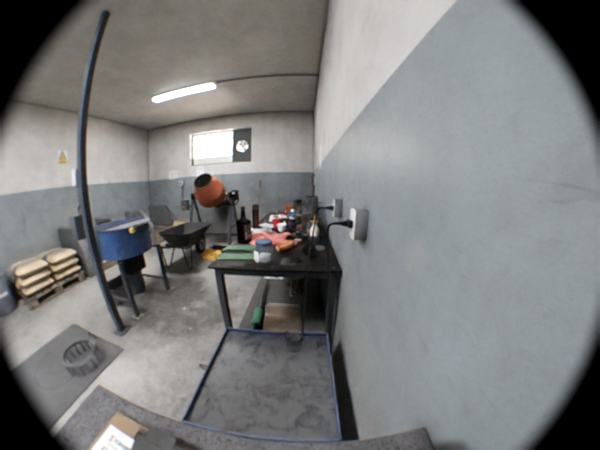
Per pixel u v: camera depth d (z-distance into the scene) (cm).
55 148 158.3
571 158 5.4
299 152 401.9
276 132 391.7
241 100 310.6
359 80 57.0
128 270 154.9
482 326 14.5
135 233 149.4
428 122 24.5
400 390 28.4
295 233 167.5
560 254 7.0
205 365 111.2
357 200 70.3
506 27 6.3
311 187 420.3
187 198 432.5
